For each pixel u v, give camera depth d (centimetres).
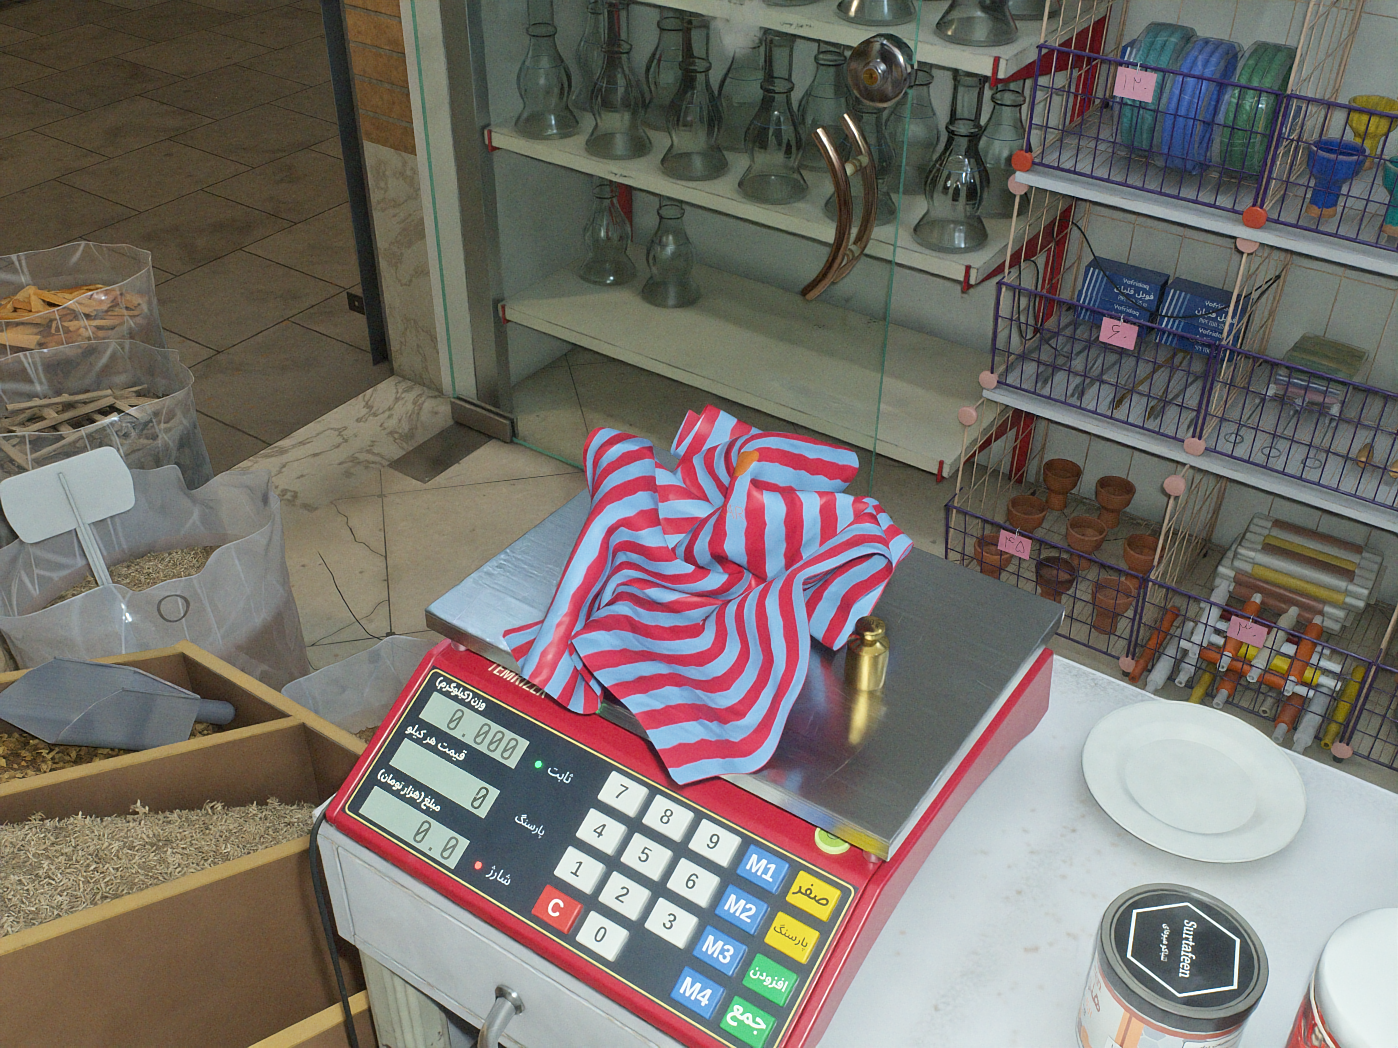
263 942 121.1
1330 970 59.8
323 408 302.0
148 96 459.1
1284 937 76.0
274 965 123.6
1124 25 225.7
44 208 385.0
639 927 69.3
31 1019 101.2
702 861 70.0
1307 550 242.6
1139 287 239.3
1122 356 236.2
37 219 379.1
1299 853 80.9
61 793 121.5
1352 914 77.4
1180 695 232.4
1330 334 234.1
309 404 303.2
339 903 86.2
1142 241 245.0
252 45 504.3
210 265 357.9
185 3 545.3
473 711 77.6
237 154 419.4
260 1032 125.3
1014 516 255.3
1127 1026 65.5
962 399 257.0
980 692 73.9
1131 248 246.7
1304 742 216.6
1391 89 210.8
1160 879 79.1
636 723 72.4
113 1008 108.0
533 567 82.0
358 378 312.6
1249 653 230.3
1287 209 199.3
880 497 278.0
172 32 515.1
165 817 130.9
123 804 128.2
